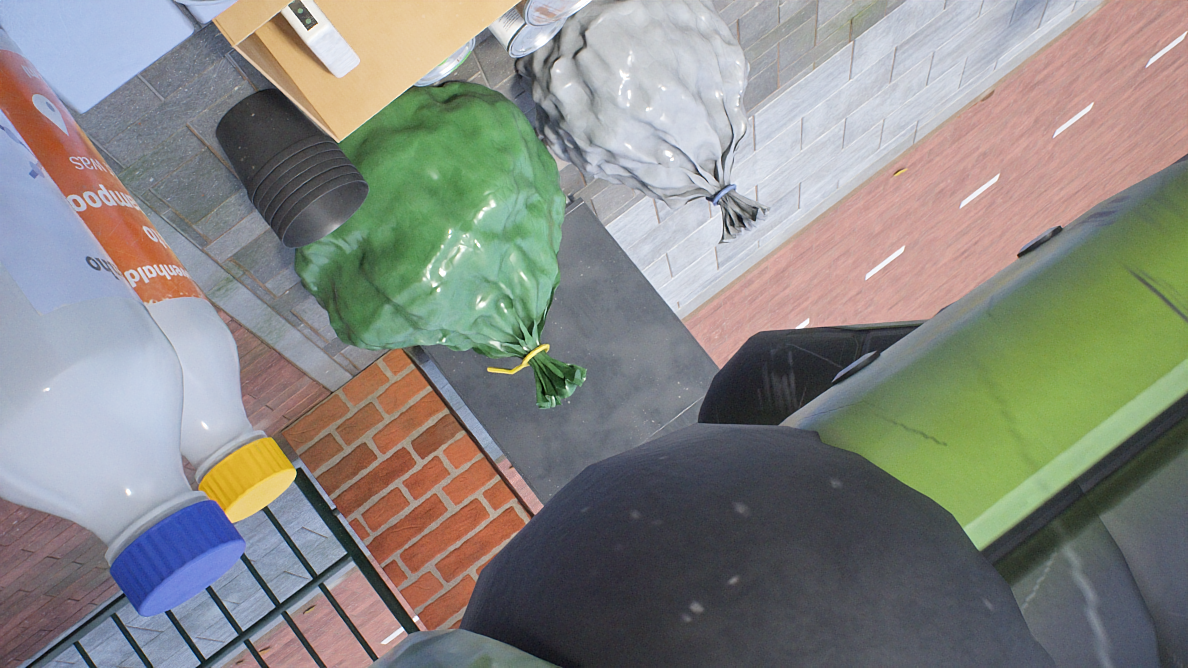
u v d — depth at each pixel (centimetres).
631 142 320.6
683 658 6.0
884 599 6.2
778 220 571.2
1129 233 7.3
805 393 12.4
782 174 526.6
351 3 256.7
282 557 523.7
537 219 310.7
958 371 6.9
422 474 421.1
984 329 7.0
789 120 484.1
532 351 311.8
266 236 327.3
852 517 6.3
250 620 562.3
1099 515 6.7
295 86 252.3
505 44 293.6
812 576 6.1
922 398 6.8
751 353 12.8
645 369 403.7
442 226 298.0
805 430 6.9
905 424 6.7
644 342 404.9
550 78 321.0
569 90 320.4
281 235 276.3
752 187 517.1
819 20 429.4
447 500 419.5
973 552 6.5
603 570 6.3
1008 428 6.7
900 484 6.5
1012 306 7.1
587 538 6.4
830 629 6.1
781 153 506.7
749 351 12.9
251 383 386.1
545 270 312.6
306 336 385.0
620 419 402.1
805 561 6.1
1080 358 6.9
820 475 6.4
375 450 423.0
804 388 12.4
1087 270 7.2
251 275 338.0
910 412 6.7
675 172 326.6
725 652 6.0
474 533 417.5
